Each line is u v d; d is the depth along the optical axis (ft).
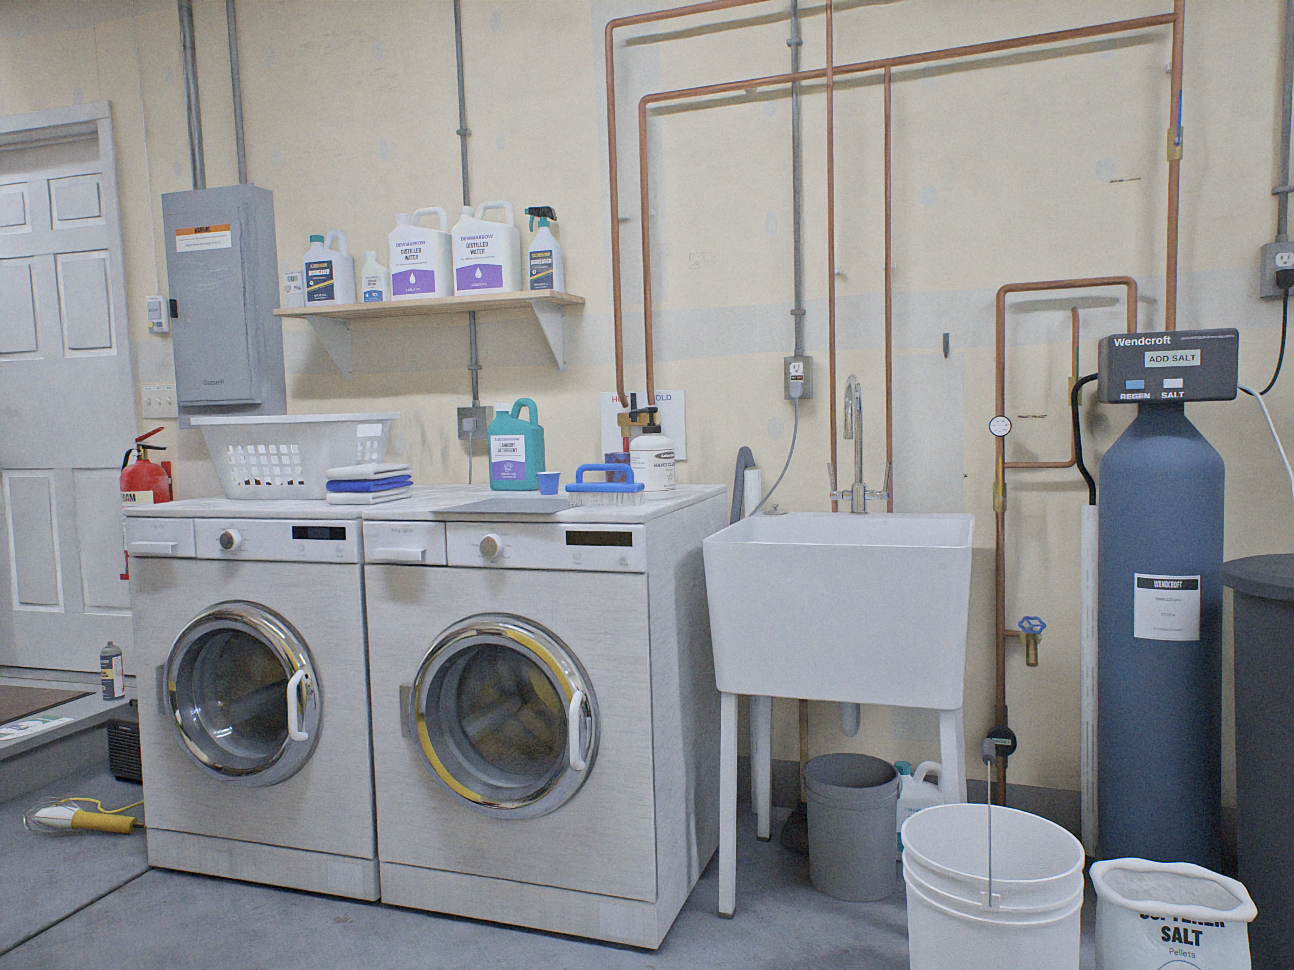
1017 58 7.768
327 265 9.660
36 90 11.263
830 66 7.998
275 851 7.689
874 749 8.633
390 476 7.733
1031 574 8.061
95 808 9.521
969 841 6.099
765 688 6.791
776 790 8.976
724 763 7.000
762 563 6.665
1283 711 5.753
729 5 8.239
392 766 7.235
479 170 9.458
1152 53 7.455
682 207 8.799
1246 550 7.526
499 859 6.987
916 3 7.986
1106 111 7.590
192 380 10.365
